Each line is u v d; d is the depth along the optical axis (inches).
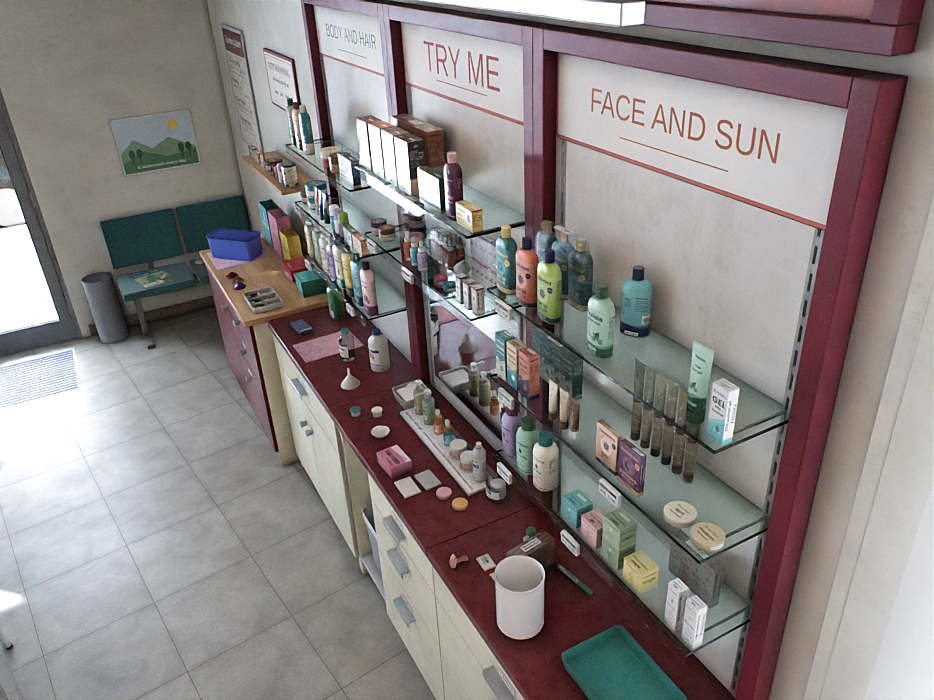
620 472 65.02
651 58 57.01
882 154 44.45
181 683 117.71
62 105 195.66
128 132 205.13
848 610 57.68
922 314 45.87
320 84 130.96
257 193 209.15
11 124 192.15
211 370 201.63
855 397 51.79
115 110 201.81
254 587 134.22
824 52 46.98
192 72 206.77
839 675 60.56
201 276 212.48
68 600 133.63
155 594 133.89
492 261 84.44
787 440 55.13
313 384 124.95
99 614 130.53
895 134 44.37
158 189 214.98
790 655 64.76
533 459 79.72
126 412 185.73
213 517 150.83
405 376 125.78
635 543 69.85
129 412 185.67
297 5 135.14
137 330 224.23
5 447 175.23
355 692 114.88
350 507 129.10
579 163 71.21
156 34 199.05
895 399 49.04
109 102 200.38
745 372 59.20
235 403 186.95
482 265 86.88
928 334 46.02
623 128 64.22
